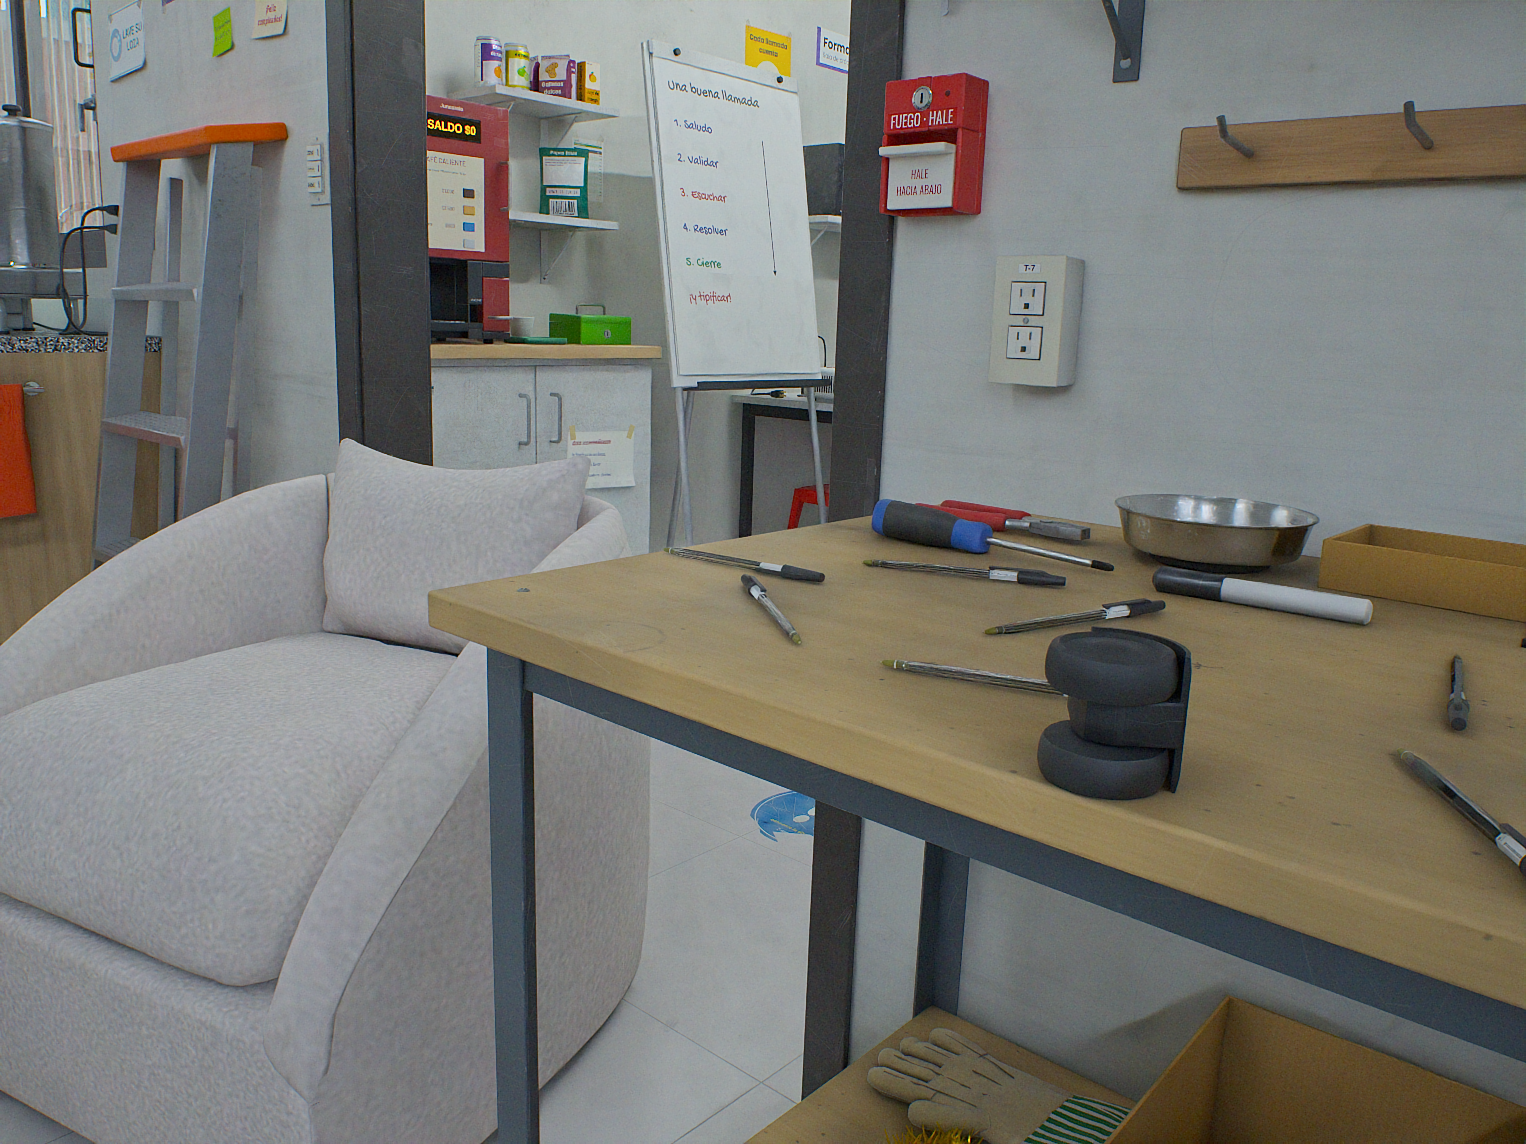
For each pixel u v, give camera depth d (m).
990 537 0.881
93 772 1.263
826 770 0.556
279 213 2.032
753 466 3.695
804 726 0.516
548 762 1.336
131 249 2.182
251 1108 1.129
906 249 1.174
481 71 2.681
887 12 1.134
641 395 2.933
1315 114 0.902
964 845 0.507
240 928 1.138
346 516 1.727
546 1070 1.416
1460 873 0.374
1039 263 1.034
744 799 2.378
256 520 1.749
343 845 1.150
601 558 1.495
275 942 1.151
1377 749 0.488
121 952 1.230
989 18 1.077
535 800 1.317
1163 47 0.974
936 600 0.732
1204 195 0.969
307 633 1.710
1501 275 0.833
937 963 1.235
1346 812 0.421
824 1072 1.388
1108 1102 1.083
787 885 2.019
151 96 2.334
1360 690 0.571
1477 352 0.850
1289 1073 0.962
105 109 2.504
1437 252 0.859
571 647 0.621
